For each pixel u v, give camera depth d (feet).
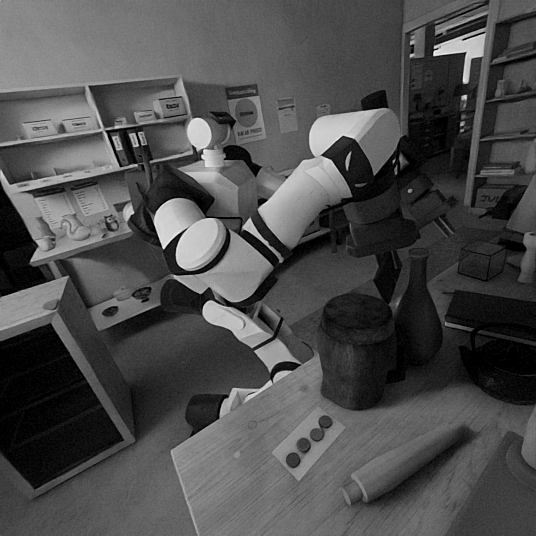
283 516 1.268
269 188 3.086
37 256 6.085
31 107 6.708
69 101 7.026
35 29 6.422
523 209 2.747
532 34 9.035
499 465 1.222
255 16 8.770
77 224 7.186
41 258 5.871
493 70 9.545
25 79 6.551
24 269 12.073
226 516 1.308
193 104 8.531
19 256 11.994
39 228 6.923
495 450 1.284
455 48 37.416
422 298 1.664
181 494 4.159
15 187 6.371
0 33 6.165
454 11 10.377
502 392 1.474
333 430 1.572
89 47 6.970
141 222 1.889
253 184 2.741
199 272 1.185
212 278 1.222
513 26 9.311
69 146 7.260
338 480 1.354
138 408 5.735
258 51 9.103
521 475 1.153
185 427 5.146
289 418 1.691
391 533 1.155
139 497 4.231
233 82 8.962
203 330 7.747
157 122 7.543
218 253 1.154
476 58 31.628
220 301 1.452
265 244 1.194
